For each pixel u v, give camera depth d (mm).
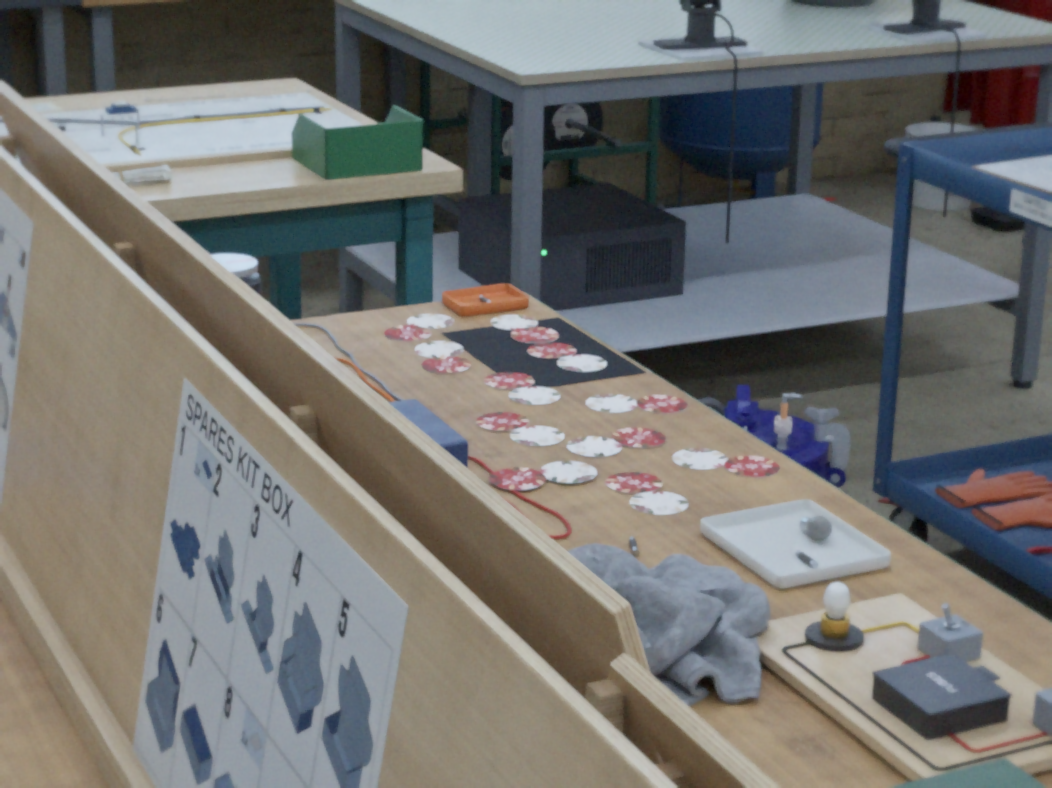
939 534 4373
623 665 1148
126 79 6037
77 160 2124
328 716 1291
